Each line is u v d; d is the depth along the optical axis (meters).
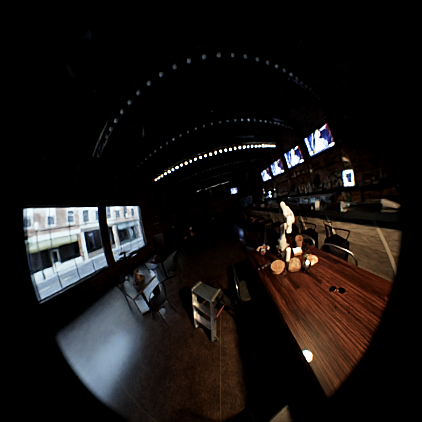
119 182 2.521
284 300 0.314
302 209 1.241
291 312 0.200
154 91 1.082
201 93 2.090
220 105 2.880
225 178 14.127
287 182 4.303
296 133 2.069
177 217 10.195
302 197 2.679
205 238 6.202
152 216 5.537
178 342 0.499
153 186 6.148
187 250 4.748
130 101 0.493
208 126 4.209
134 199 3.792
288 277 0.467
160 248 4.974
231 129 4.731
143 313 0.788
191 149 4.272
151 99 1.409
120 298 0.815
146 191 5.147
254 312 0.846
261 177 8.129
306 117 1.207
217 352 0.392
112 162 1.895
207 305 1.297
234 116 2.148
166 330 0.650
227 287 1.697
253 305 0.988
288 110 1.992
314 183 1.761
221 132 4.979
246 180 9.530
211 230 8.023
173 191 10.214
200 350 0.425
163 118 2.540
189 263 3.281
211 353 0.384
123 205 2.876
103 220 1.418
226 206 12.924
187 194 14.504
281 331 0.327
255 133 3.773
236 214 10.582
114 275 1.338
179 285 2.006
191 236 4.181
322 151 1.021
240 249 3.301
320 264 0.263
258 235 3.661
